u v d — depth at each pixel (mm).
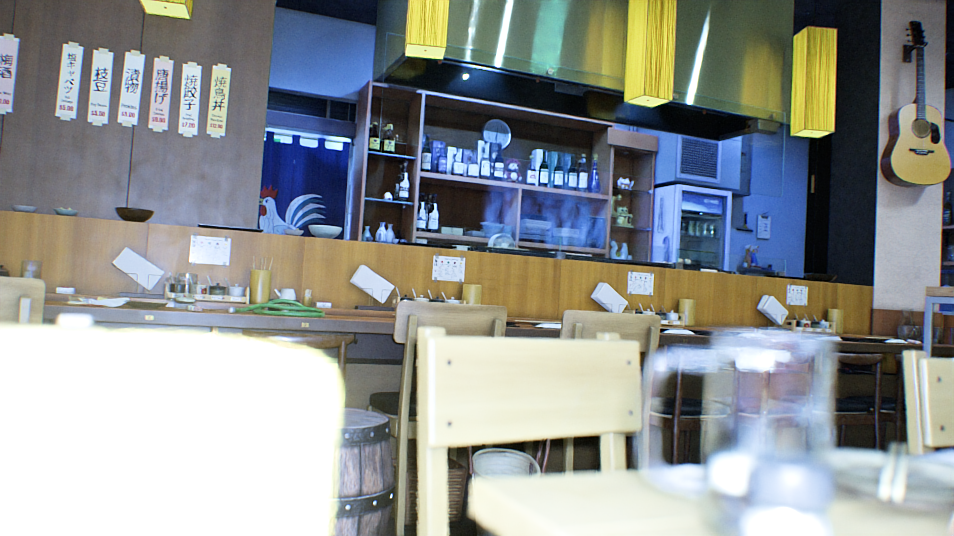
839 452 693
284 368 171
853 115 4718
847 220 4708
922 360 1212
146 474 119
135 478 119
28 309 2045
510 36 3802
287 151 5514
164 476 121
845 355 3537
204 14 3222
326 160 5629
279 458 137
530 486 583
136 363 180
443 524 991
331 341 2589
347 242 3261
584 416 1132
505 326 2816
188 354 184
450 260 3443
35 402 116
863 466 678
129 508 118
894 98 4551
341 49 5650
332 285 3233
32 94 2962
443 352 993
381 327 2790
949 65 5764
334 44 5630
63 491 116
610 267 3772
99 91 3057
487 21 3754
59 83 2999
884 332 4458
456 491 2809
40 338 713
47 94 2983
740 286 4092
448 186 5951
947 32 5115
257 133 3301
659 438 3571
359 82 5699
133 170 3104
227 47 3257
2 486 116
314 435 150
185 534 122
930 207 4538
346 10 5475
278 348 3138
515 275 3569
